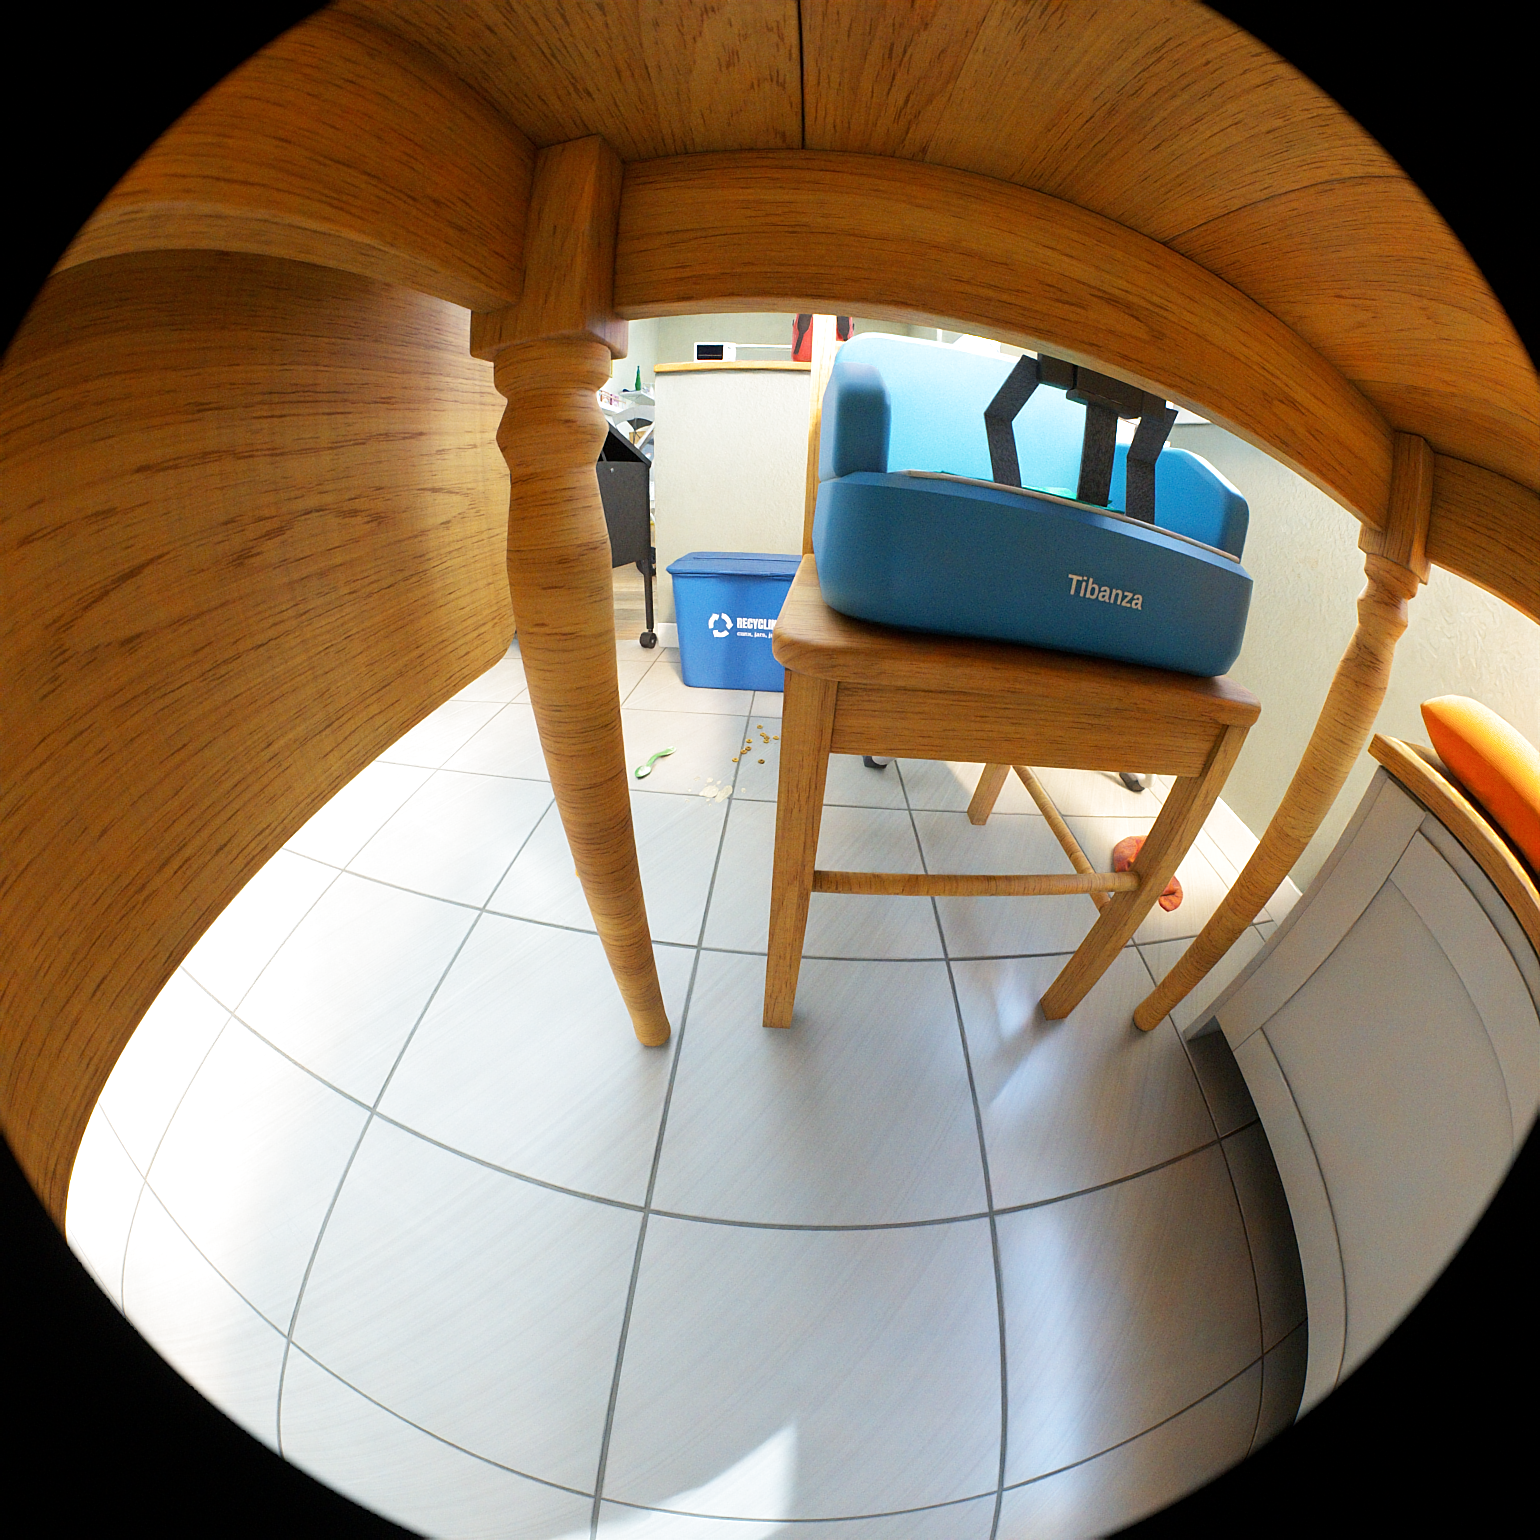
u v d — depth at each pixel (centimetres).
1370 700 18.7
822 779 32.0
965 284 14.7
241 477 9.0
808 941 61.2
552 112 6.8
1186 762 29.7
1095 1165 31.0
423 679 22.9
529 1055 43.5
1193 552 22.3
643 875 70.4
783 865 36.2
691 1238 28.7
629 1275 24.7
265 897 52.7
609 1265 25.3
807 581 41.5
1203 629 24.1
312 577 14.0
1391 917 16.4
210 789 9.8
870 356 39.5
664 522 139.2
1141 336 14.0
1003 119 6.6
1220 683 27.5
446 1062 40.3
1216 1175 24.2
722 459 128.5
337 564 15.3
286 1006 38.7
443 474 21.2
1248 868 32.3
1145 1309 14.4
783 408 119.5
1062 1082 40.8
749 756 101.3
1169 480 29.1
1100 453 22.7
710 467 129.9
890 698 29.3
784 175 12.3
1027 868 72.9
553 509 19.6
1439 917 10.4
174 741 8.1
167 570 6.9
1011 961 57.1
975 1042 47.1
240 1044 30.8
